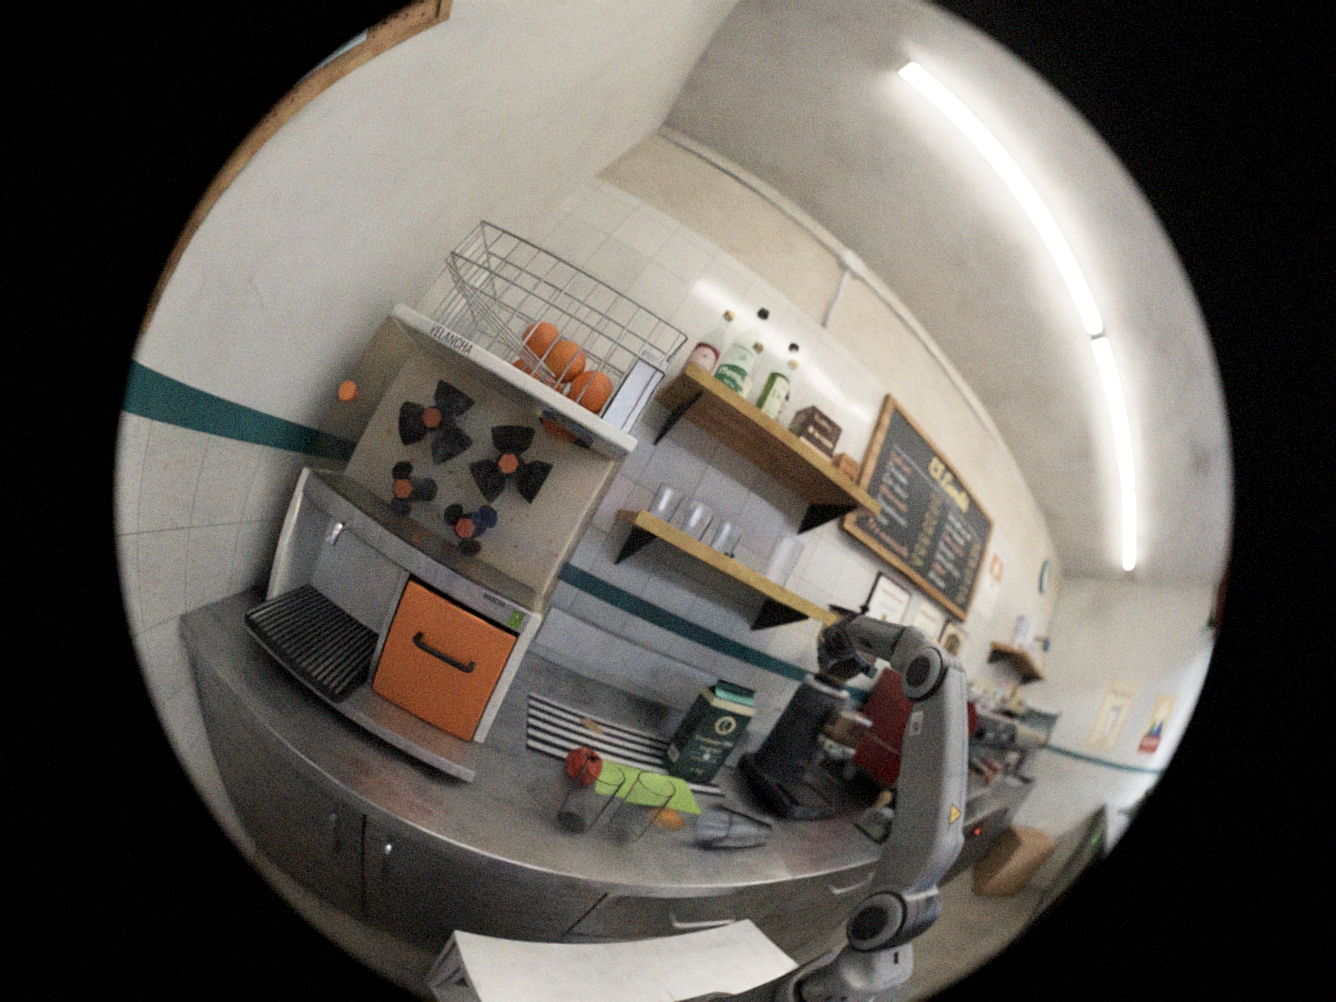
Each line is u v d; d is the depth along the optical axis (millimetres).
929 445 1337
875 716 1142
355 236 317
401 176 310
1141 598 1224
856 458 1226
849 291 1254
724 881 411
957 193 723
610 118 688
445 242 559
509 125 419
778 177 1093
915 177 777
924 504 1325
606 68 444
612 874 359
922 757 274
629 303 977
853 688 1237
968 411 1517
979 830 928
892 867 192
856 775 1151
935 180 736
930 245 1007
